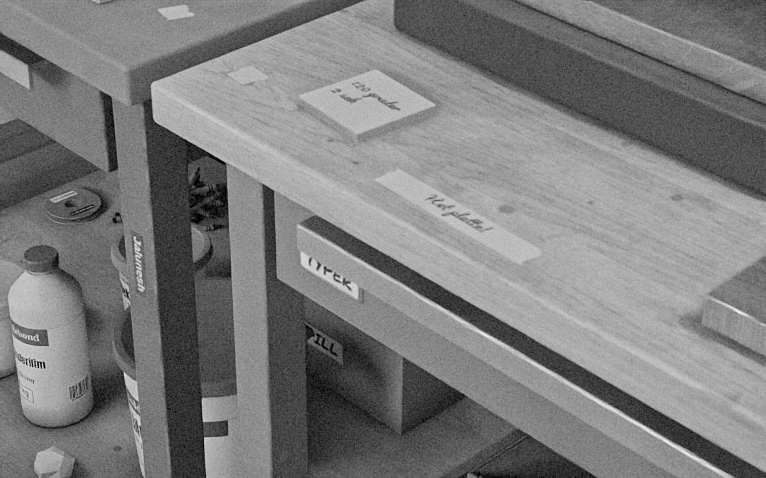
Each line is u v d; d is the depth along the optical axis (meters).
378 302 1.312
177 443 1.667
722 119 1.214
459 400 2.153
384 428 2.106
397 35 1.436
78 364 2.068
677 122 1.245
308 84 1.359
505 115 1.319
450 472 2.042
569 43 1.297
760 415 1.009
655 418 1.098
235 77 1.367
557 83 1.320
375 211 1.204
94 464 2.045
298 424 1.532
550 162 1.258
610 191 1.224
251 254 1.420
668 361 1.053
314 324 2.143
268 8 1.478
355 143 1.279
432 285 1.224
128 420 2.115
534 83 1.339
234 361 1.904
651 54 1.266
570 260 1.147
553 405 1.204
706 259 1.150
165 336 1.594
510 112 1.323
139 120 1.471
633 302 1.106
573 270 1.137
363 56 1.402
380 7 1.482
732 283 1.077
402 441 2.085
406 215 1.193
